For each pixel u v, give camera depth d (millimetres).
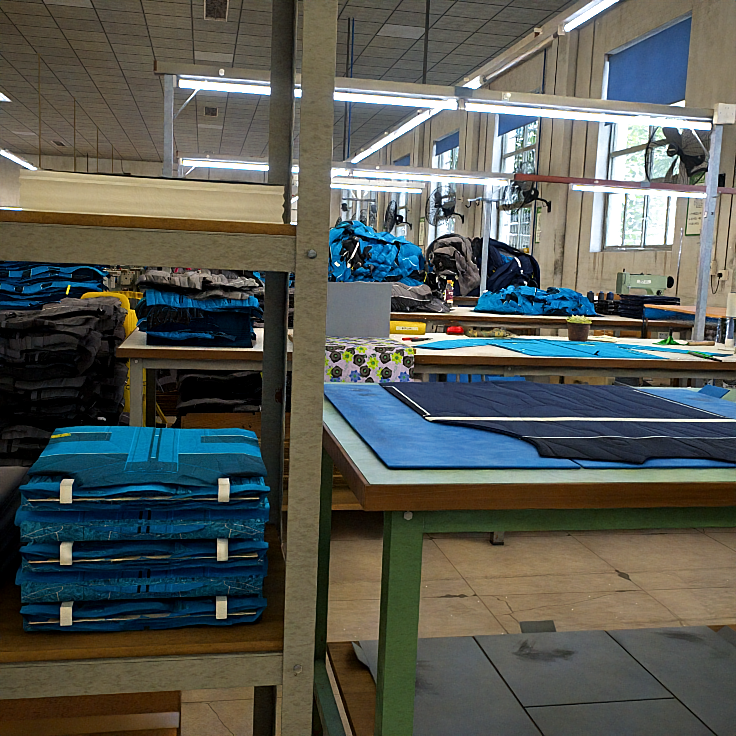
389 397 1554
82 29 11845
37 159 27518
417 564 1015
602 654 1773
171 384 5189
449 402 1500
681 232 7613
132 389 2832
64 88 16201
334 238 7481
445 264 7567
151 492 952
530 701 1568
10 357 2921
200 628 985
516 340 3690
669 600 2688
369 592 2648
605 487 1005
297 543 943
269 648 962
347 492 3187
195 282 2854
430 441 1177
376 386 1687
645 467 1089
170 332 2885
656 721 1516
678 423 1386
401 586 1015
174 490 969
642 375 3177
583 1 3967
